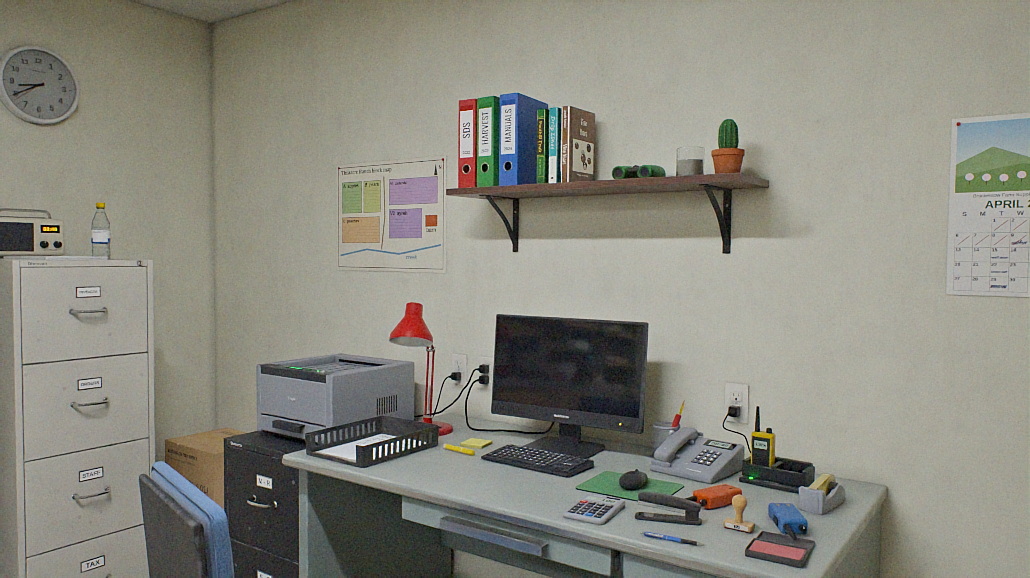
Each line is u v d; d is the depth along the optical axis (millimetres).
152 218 3473
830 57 2075
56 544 2586
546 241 2620
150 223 3466
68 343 2597
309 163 3309
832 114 2077
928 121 1945
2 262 2490
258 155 3509
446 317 2889
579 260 2548
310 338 3340
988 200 1873
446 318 2889
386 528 2579
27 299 2488
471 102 2502
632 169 2249
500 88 2712
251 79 3521
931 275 1952
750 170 2210
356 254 3154
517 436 2529
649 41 2379
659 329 2389
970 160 1893
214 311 3743
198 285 3671
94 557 2691
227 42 3617
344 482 2417
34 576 2532
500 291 2739
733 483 2026
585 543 1696
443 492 1929
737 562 1503
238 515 2645
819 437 2123
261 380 2727
